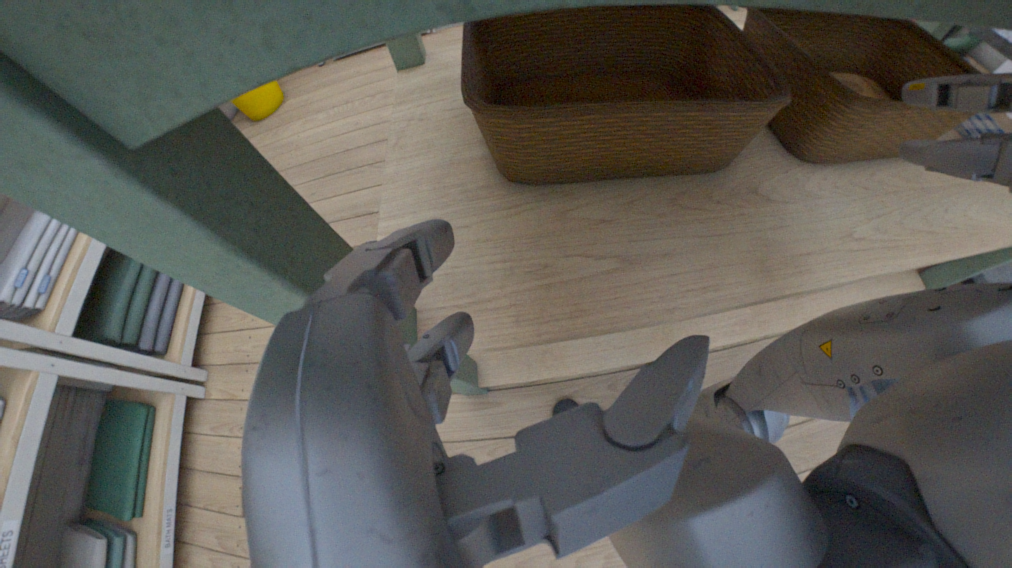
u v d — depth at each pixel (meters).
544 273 0.362
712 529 0.092
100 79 0.053
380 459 0.051
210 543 0.686
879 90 0.353
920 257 0.288
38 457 0.559
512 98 0.481
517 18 0.412
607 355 0.658
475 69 0.371
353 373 0.062
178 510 0.734
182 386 0.812
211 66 0.060
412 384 0.087
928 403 0.076
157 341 0.800
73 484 0.628
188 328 0.878
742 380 0.355
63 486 0.600
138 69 0.054
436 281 0.377
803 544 0.078
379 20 0.061
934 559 0.055
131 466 0.630
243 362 0.922
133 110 0.063
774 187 0.364
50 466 0.582
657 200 0.380
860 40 0.382
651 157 0.351
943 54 0.281
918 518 0.062
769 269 0.323
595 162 0.361
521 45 0.450
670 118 0.288
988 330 0.099
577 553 0.609
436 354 0.174
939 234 0.293
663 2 0.060
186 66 0.058
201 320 1.019
